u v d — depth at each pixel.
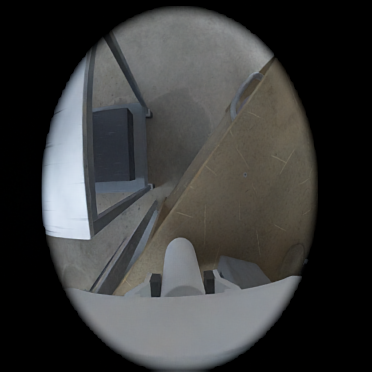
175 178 1.043
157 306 0.073
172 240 0.173
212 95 0.989
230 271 0.145
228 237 0.176
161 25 0.908
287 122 0.163
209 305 0.071
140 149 0.795
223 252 0.178
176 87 0.971
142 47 0.924
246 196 0.171
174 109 0.988
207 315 0.065
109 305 0.072
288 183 0.172
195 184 0.166
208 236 0.174
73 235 0.248
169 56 0.943
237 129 0.162
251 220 0.175
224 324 0.058
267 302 0.065
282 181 0.171
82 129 0.229
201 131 1.014
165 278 0.116
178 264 0.121
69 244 1.062
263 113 0.161
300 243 0.184
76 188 0.238
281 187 0.172
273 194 0.173
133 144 0.780
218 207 0.171
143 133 0.803
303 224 0.181
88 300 0.073
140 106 0.769
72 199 0.240
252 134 0.163
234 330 0.054
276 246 0.182
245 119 0.161
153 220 0.866
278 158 0.168
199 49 0.945
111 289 0.262
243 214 0.174
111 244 1.077
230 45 0.948
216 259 0.179
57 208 0.240
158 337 0.054
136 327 0.059
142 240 0.877
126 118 0.677
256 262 0.183
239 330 0.053
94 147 0.684
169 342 0.051
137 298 0.080
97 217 0.283
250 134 0.163
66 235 0.247
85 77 0.222
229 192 0.169
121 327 0.058
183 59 0.950
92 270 1.096
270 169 0.169
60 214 0.242
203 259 0.178
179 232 0.172
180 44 0.935
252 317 0.058
